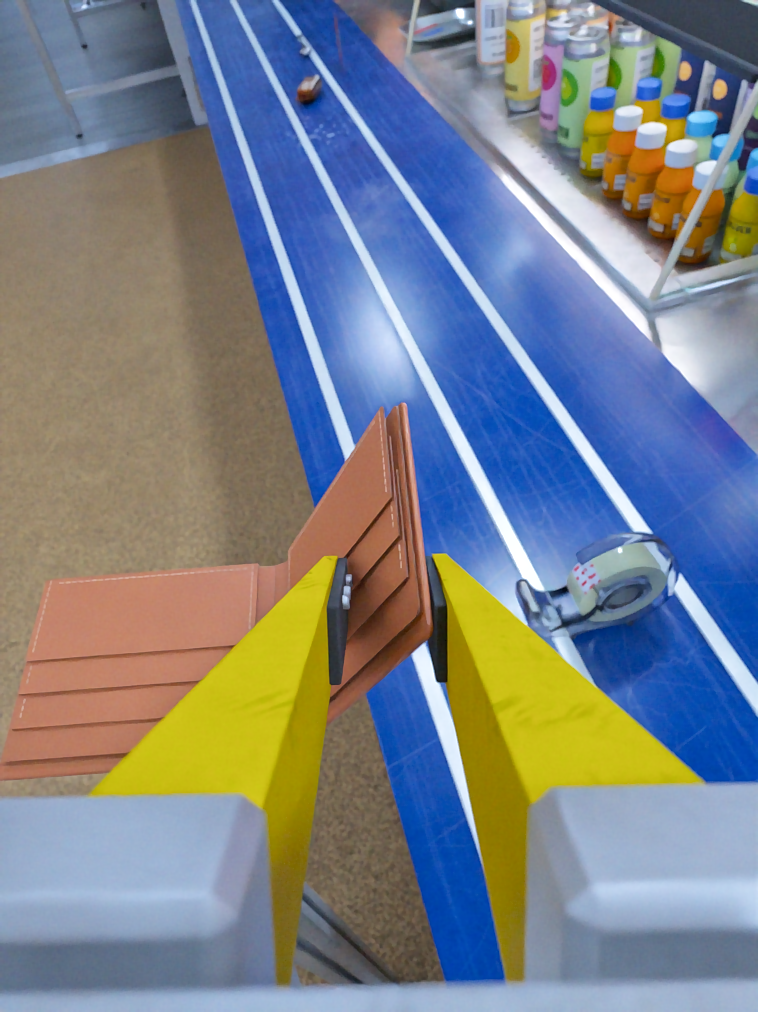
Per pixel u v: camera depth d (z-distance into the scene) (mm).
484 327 667
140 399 2183
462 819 380
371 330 688
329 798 1302
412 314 697
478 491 531
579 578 409
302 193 907
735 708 400
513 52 1011
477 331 664
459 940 344
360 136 1002
